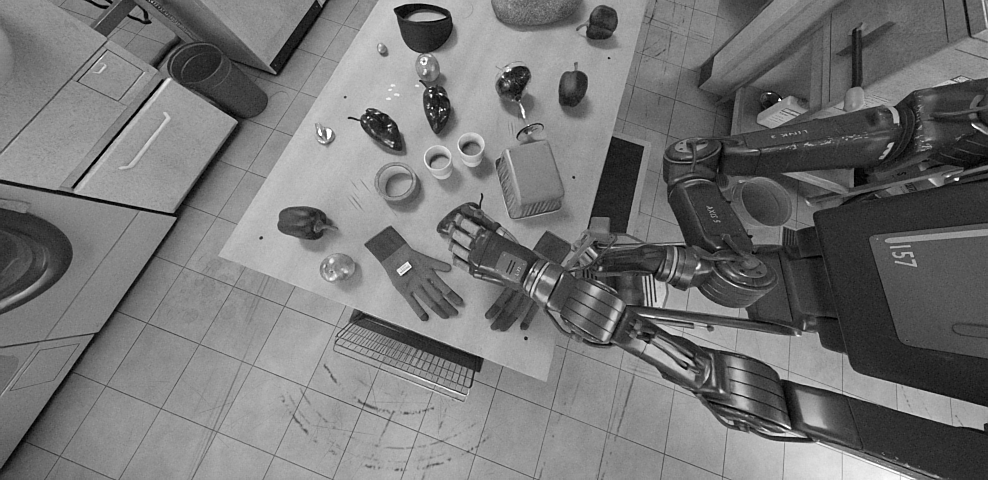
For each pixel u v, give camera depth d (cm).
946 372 29.0
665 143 160.3
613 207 147.9
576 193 56.6
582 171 58.0
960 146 30.1
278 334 124.2
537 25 67.6
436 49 64.2
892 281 33.2
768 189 128.0
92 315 115.0
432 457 115.3
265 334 124.0
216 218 136.0
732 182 156.0
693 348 30.0
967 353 27.8
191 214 135.9
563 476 115.9
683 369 29.4
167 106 115.6
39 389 108.0
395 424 117.6
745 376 31.2
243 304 126.7
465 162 54.8
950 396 28.8
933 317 30.0
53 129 90.6
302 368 121.2
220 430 113.9
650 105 166.6
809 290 45.7
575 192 56.7
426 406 119.9
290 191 53.7
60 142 92.8
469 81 62.3
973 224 27.9
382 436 116.3
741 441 122.7
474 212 34.4
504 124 59.9
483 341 48.5
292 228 45.3
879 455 25.5
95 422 112.5
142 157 113.7
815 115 106.1
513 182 48.1
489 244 31.6
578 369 126.9
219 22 124.8
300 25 160.5
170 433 112.8
